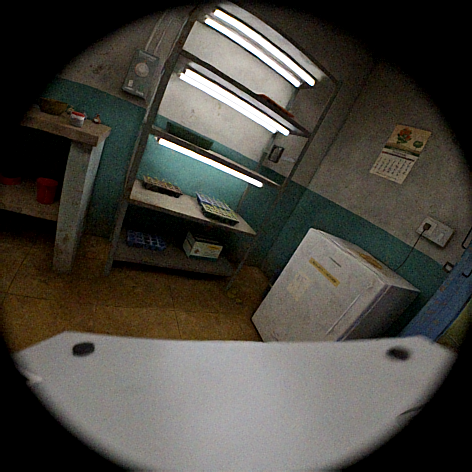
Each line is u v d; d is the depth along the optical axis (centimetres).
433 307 83.9
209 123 156.6
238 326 154.3
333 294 110.8
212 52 131.3
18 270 106.5
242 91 110.4
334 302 109.4
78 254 142.3
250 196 203.2
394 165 150.3
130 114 134.8
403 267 134.7
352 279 103.9
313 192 213.4
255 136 174.4
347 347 6.2
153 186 147.2
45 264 120.6
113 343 6.3
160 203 133.1
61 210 103.8
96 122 120.3
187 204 155.8
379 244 151.3
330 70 164.2
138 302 132.2
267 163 191.4
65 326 96.0
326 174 203.9
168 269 176.1
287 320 132.4
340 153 194.2
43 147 123.8
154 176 162.6
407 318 126.1
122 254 138.1
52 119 83.5
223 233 214.4
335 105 183.6
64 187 99.0
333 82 123.8
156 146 151.9
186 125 151.7
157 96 97.1
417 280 125.9
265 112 132.3
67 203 103.3
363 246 161.3
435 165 125.7
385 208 152.0
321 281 118.4
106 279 135.8
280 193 154.0
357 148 179.8
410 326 87.6
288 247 226.9
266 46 111.7
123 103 129.8
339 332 103.5
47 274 115.5
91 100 121.6
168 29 114.5
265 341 144.0
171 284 161.6
